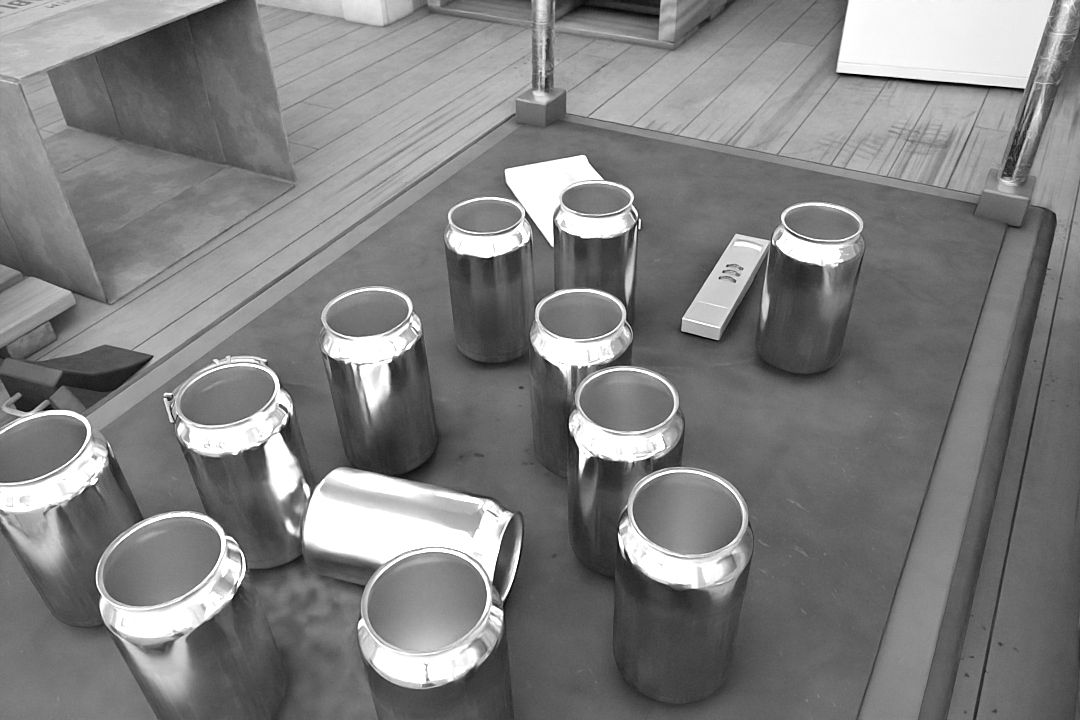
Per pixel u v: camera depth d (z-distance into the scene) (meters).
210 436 0.477
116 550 0.410
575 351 0.529
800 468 0.606
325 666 0.495
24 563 0.478
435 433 0.613
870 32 1.656
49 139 1.583
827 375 0.683
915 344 0.711
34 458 0.503
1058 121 1.538
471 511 0.494
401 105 1.674
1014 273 0.795
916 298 0.762
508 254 0.635
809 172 0.953
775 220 0.874
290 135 1.578
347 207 1.360
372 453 0.585
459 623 0.447
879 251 0.823
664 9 1.828
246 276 1.211
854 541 0.554
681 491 0.456
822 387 0.672
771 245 0.640
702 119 1.585
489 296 0.653
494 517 0.497
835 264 0.611
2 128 1.036
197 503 0.595
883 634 0.506
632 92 1.694
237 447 0.478
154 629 0.386
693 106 1.633
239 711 0.437
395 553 0.490
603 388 0.517
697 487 0.452
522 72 1.793
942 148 1.466
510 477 0.606
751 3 2.113
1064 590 0.771
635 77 1.755
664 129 1.556
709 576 0.400
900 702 0.473
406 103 1.681
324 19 2.104
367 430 0.572
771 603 0.520
